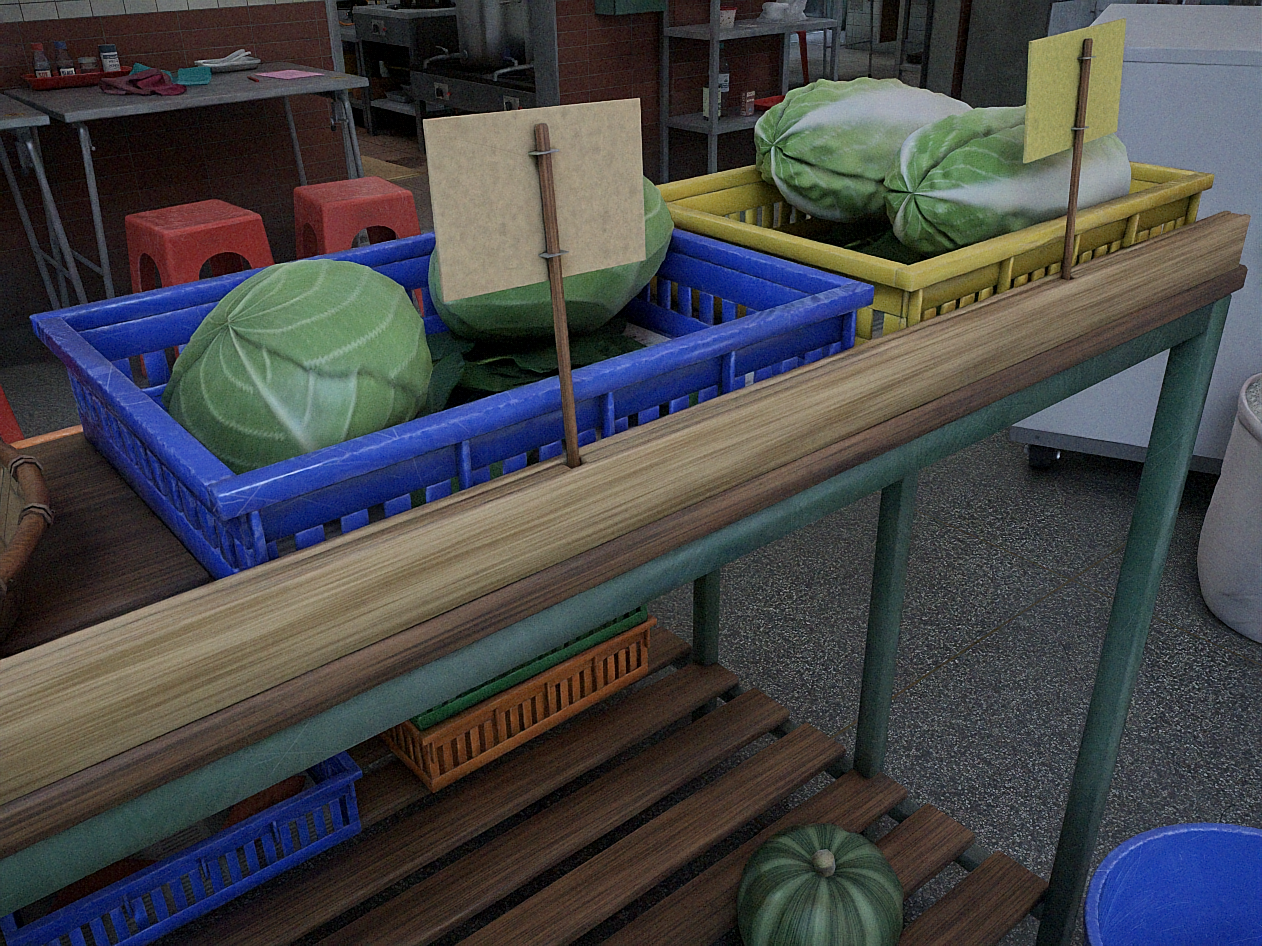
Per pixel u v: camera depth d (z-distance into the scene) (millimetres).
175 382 538
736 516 602
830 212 916
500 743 1506
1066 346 779
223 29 3672
